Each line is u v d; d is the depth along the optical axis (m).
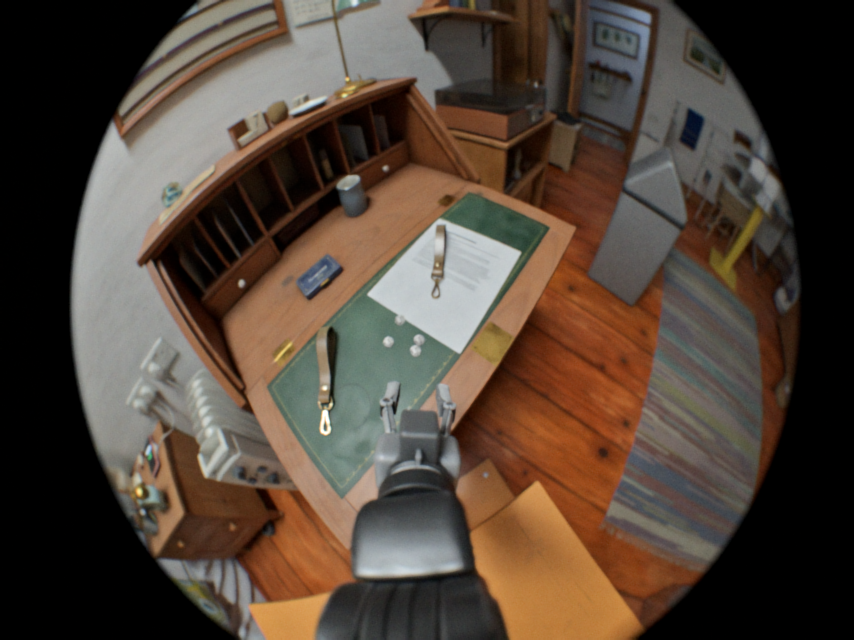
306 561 0.678
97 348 0.227
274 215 0.567
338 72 0.573
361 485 0.293
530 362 1.152
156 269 0.265
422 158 0.742
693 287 1.251
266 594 0.523
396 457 0.132
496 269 0.485
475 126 0.823
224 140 0.426
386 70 0.691
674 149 1.752
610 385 1.022
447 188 0.668
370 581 0.064
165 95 0.206
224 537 0.476
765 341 0.819
